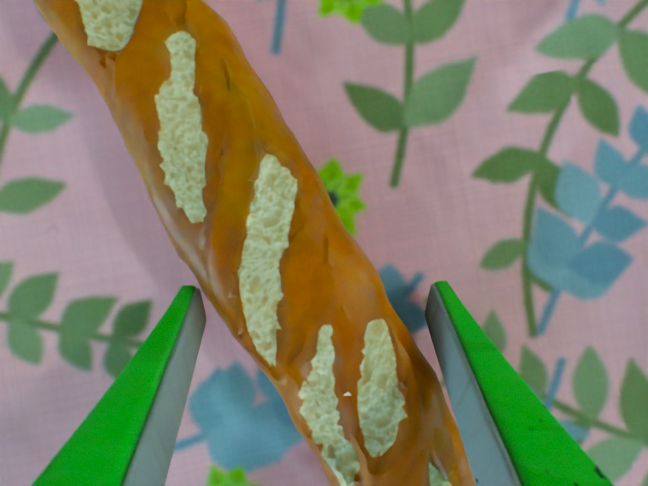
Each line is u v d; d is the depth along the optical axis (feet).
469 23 0.394
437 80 0.395
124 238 0.392
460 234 0.399
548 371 0.405
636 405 0.408
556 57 0.397
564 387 0.406
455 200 0.398
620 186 0.402
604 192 0.401
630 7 0.397
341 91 0.393
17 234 0.389
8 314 0.391
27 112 0.387
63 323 0.392
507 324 0.403
